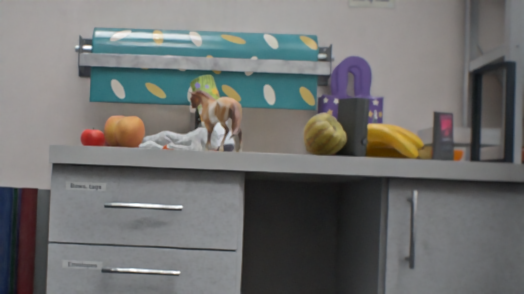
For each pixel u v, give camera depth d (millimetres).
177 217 1870
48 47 2470
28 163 2460
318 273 2402
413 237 1804
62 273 1876
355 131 1855
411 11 2431
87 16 2468
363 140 1853
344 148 1878
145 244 1871
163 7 2460
